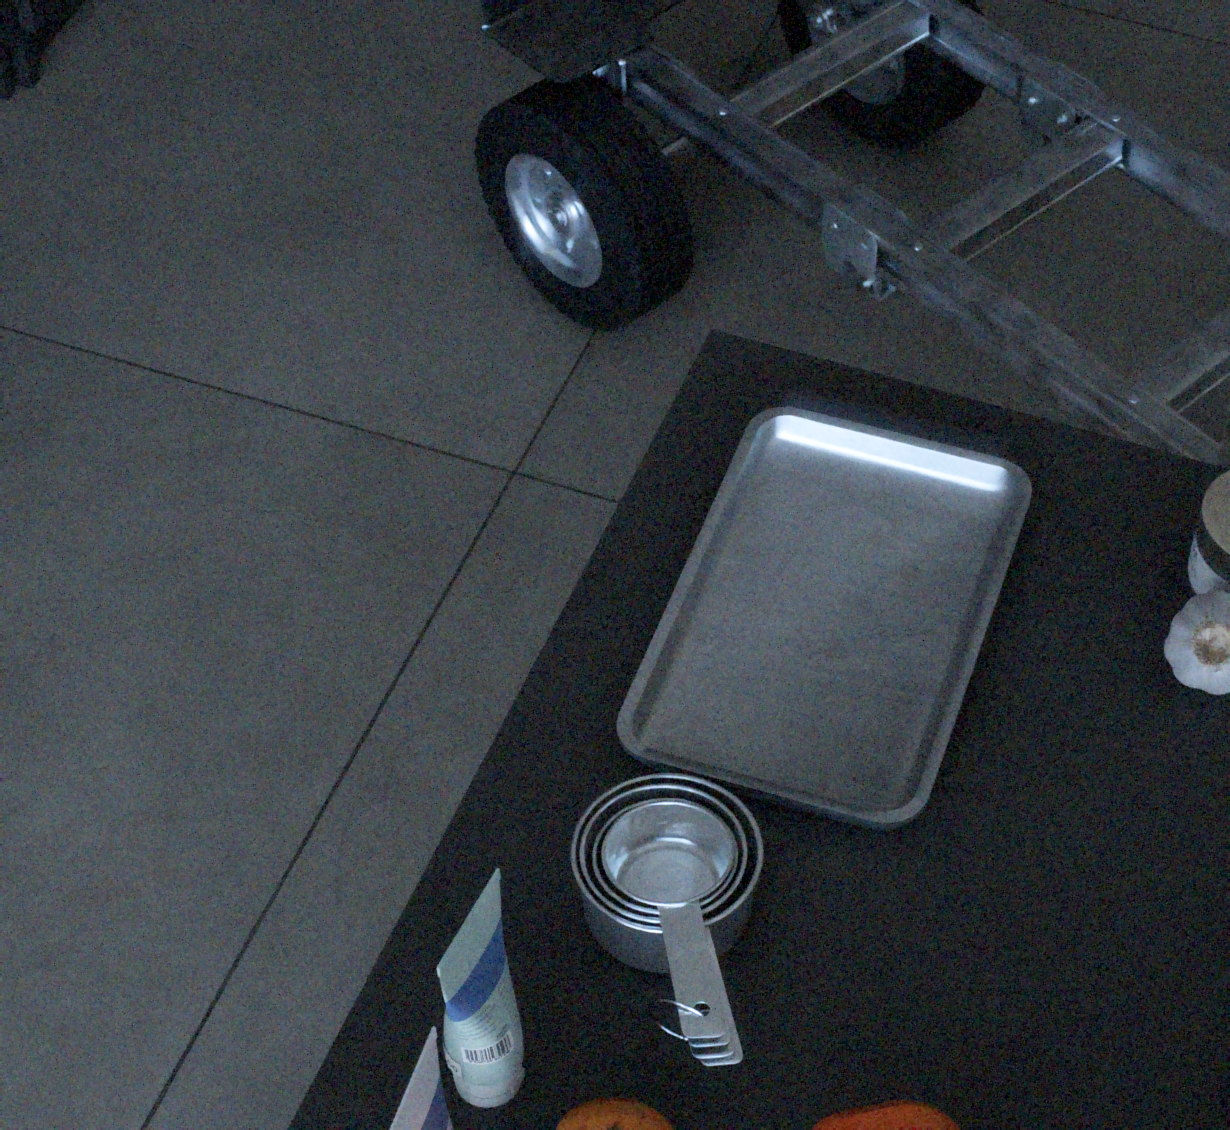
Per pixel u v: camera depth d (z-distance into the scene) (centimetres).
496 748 130.3
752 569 137.1
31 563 245.1
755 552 137.9
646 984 121.1
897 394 145.8
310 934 217.4
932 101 268.8
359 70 292.5
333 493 250.1
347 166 281.6
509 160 256.5
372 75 291.8
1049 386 223.2
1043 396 256.6
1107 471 141.7
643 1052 118.7
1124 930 122.3
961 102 271.4
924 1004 120.0
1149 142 239.5
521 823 127.3
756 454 141.4
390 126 285.8
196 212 277.3
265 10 300.4
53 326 266.3
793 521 139.2
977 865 125.0
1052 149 239.5
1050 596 135.9
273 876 221.3
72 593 242.6
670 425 144.6
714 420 144.8
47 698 234.4
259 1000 213.2
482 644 237.6
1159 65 290.5
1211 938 121.8
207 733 231.5
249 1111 206.3
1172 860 124.8
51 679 235.8
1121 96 287.0
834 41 251.0
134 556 245.4
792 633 134.2
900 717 130.5
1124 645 133.7
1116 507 139.9
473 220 275.3
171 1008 212.8
